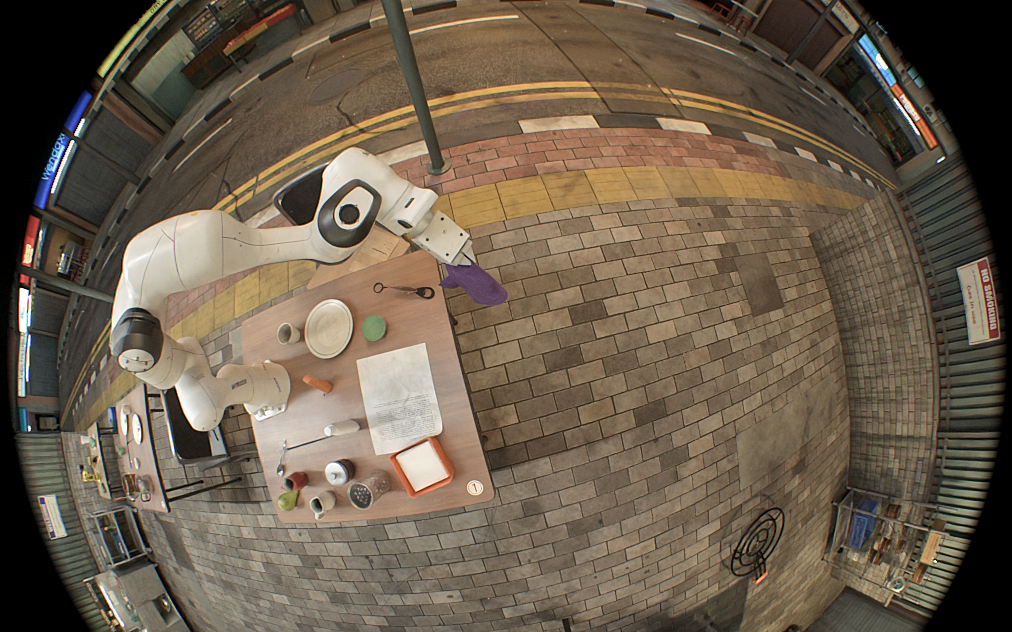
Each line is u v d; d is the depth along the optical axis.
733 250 1.616
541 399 1.515
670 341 1.549
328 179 0.341
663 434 1.495
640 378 1.527
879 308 1.031
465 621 1.368
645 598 1.379
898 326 0.841
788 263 1.618
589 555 1.424
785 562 1.360
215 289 1.589
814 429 1.481
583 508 1.456
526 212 1.623
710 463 1.475
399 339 0.787
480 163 1.662
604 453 1.485
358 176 0.358
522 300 1.567
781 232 1.650
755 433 1.488
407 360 0.780
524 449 1.490
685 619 1.342
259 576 1.355
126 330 0.157
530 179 1.647
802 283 1.607
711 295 1.579
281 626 1.297
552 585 1.404
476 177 1.651
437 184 1.648
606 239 1.608
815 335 1.561
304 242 0.410
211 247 0.230
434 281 0.803
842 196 1.766
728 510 1.437
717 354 1.542
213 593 1.280
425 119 1.204
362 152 0.355
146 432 0.736
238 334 1.547
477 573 1.414
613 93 1.760
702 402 1.513
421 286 0.802
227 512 1.409
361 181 0.358
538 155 1.672
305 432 0.758
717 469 1.471
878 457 1.050
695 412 1.507
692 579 1.385
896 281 0.784
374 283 0.803
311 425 0.760
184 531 1.352
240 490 1.434
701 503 1.448
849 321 1.409
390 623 1.353
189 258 0.207
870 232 0.927
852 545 0.976
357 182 0.351
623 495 1.462
